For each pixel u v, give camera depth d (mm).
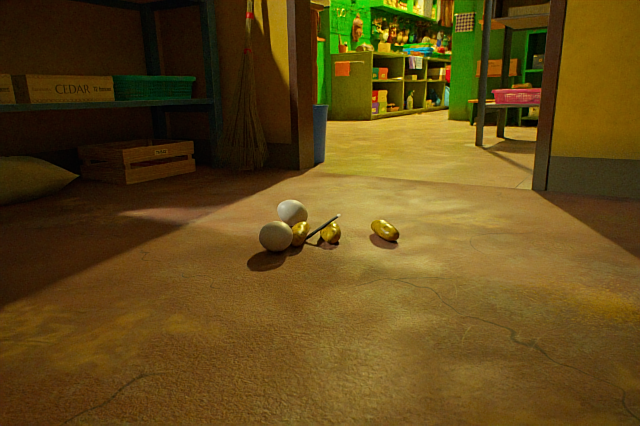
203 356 610
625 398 515
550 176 1505
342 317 705
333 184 1699
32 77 1472
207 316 718
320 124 2147
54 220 1291
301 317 707
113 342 650
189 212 1345
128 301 777
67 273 906
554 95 1445
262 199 1487
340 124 4635
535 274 851
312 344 632
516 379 549
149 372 578
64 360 610
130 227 1207
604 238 1041
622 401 510
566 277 835
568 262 905
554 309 718
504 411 496
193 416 498
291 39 1890
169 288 824
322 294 785
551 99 1451
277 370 575
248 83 1888
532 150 2458
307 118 2012
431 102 6831
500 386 537
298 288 811
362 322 688
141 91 1814
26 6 1778
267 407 509
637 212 1242
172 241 1085
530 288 793
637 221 1162
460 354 602
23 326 703
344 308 733
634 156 1378
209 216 1296
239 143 1925
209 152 2278
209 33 1969
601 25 1352
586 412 494
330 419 488
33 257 1000
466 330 660
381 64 5761
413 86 6382
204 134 2269
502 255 949
